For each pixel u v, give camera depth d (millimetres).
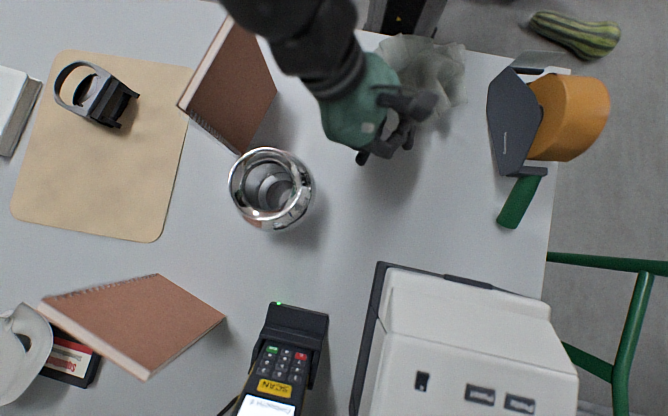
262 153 353
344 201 466
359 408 343
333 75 214
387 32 1136
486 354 278
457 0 1439
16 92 472
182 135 482
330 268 454
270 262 457
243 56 350
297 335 407
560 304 1258
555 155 348
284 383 333
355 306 447
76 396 439
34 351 430
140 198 471
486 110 471
